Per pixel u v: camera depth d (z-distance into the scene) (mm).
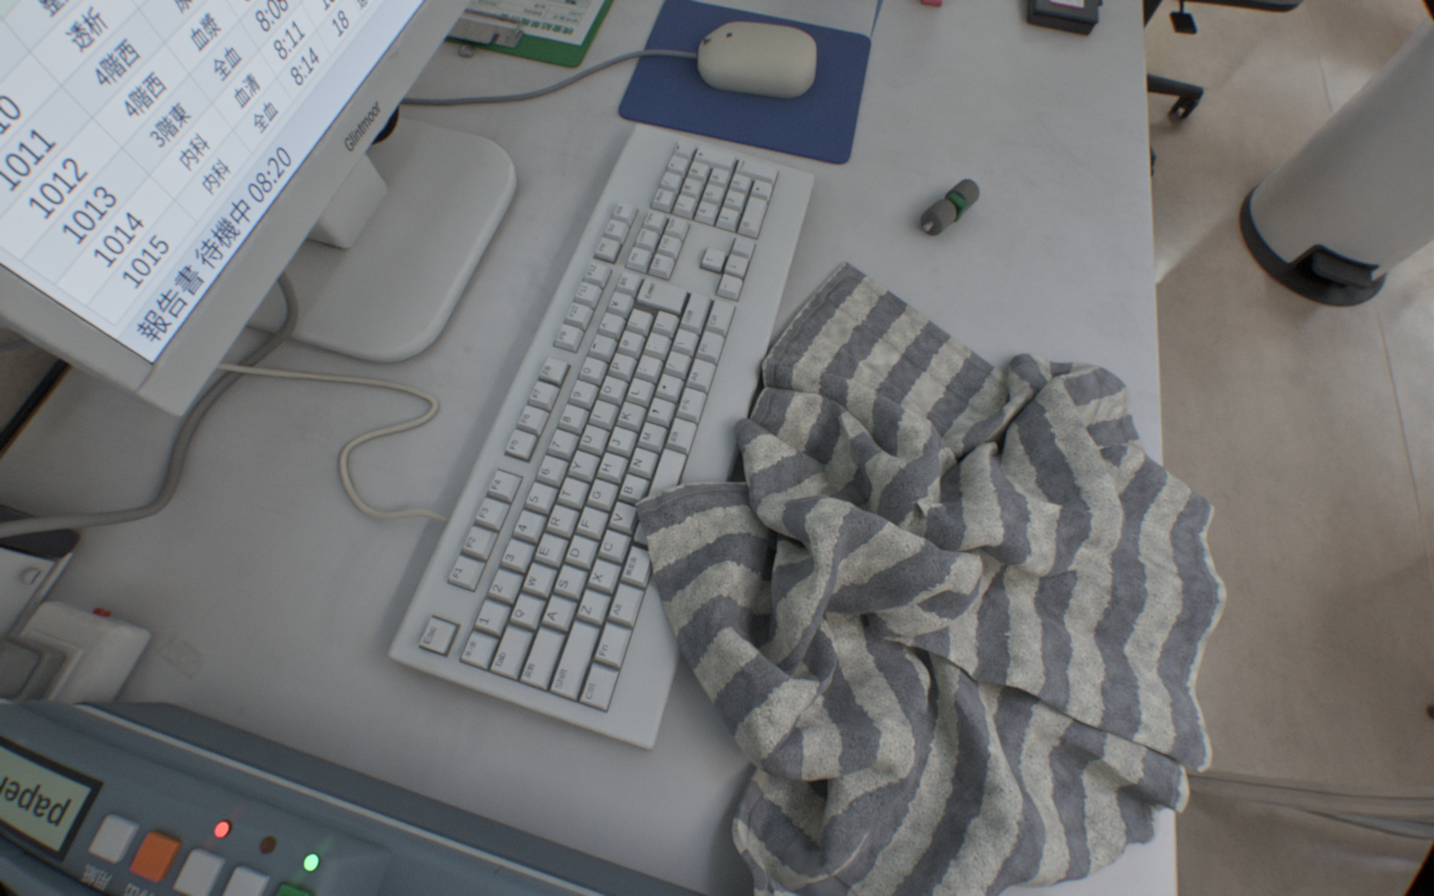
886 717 308
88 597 362
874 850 316
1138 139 551
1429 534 1170
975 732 317
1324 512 1183
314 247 452
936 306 468
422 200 473
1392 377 1315
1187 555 377
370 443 408
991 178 525
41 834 216
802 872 296
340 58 350
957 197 484
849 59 577
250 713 340
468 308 453
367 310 431
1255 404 1277
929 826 318
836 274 472
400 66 394
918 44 594
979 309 468
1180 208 1497
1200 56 1739
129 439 403
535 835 312
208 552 375
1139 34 613
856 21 605
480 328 447
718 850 321
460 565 349
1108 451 377
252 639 356
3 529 277
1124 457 383
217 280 310
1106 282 483
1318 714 1031
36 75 218
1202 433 1245
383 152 492
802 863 297
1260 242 1440
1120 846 313
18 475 390
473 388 427
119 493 388
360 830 246
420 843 248
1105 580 362
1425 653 1077
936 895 287
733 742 342
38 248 233
